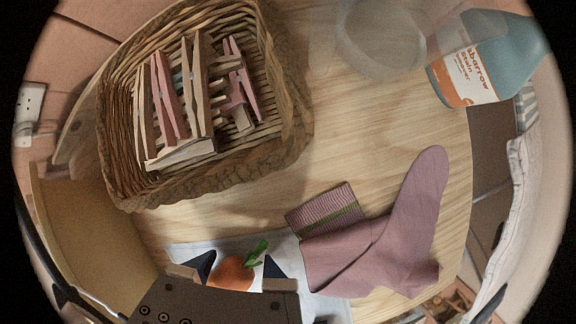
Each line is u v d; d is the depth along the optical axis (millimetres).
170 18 74
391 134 140
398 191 145
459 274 563
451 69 95
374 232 135
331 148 143
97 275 60
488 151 409
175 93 92
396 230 136
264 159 79
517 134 124
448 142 139
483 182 456
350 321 164
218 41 122
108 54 86
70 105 88
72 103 90
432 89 134
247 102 125
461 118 135
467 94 92
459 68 85
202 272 111
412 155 141
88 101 96
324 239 134
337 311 161
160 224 155
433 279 117
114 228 117
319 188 146
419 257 148
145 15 79
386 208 147
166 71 85
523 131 105
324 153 143
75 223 60
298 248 152
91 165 153
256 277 157
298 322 66
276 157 76
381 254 143
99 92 77
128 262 115
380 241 138
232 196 149
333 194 144
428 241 148
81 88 88
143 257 145
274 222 150
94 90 91
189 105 84
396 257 146
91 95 93
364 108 139
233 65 101
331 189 146
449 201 145
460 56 77
